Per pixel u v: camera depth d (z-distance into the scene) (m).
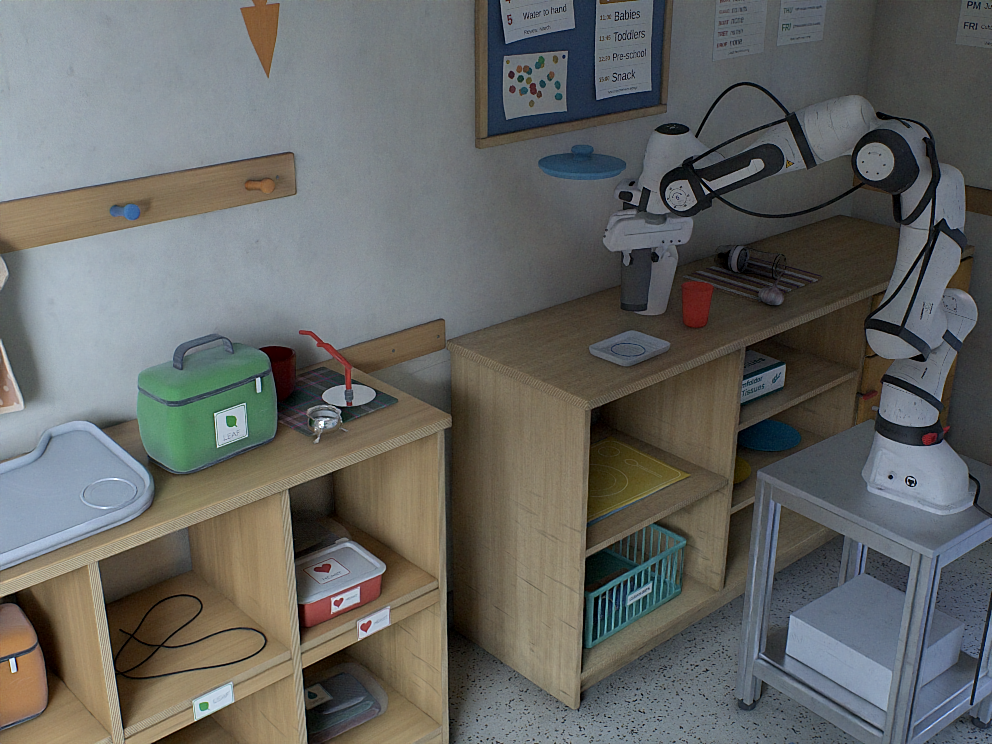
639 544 3.096
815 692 2.493
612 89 2.751
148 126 2.030
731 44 3.018
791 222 3.441
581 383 2.415
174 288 2.154
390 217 2.441
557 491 2.494
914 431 2.304
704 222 3.162
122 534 1.792
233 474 1.968
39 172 1.927
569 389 2.387
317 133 2.263
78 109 1.940
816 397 3.197
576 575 2.520
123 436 2.096
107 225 2.013
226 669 2.054
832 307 2.865
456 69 2.444
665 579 2.950
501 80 2.519
